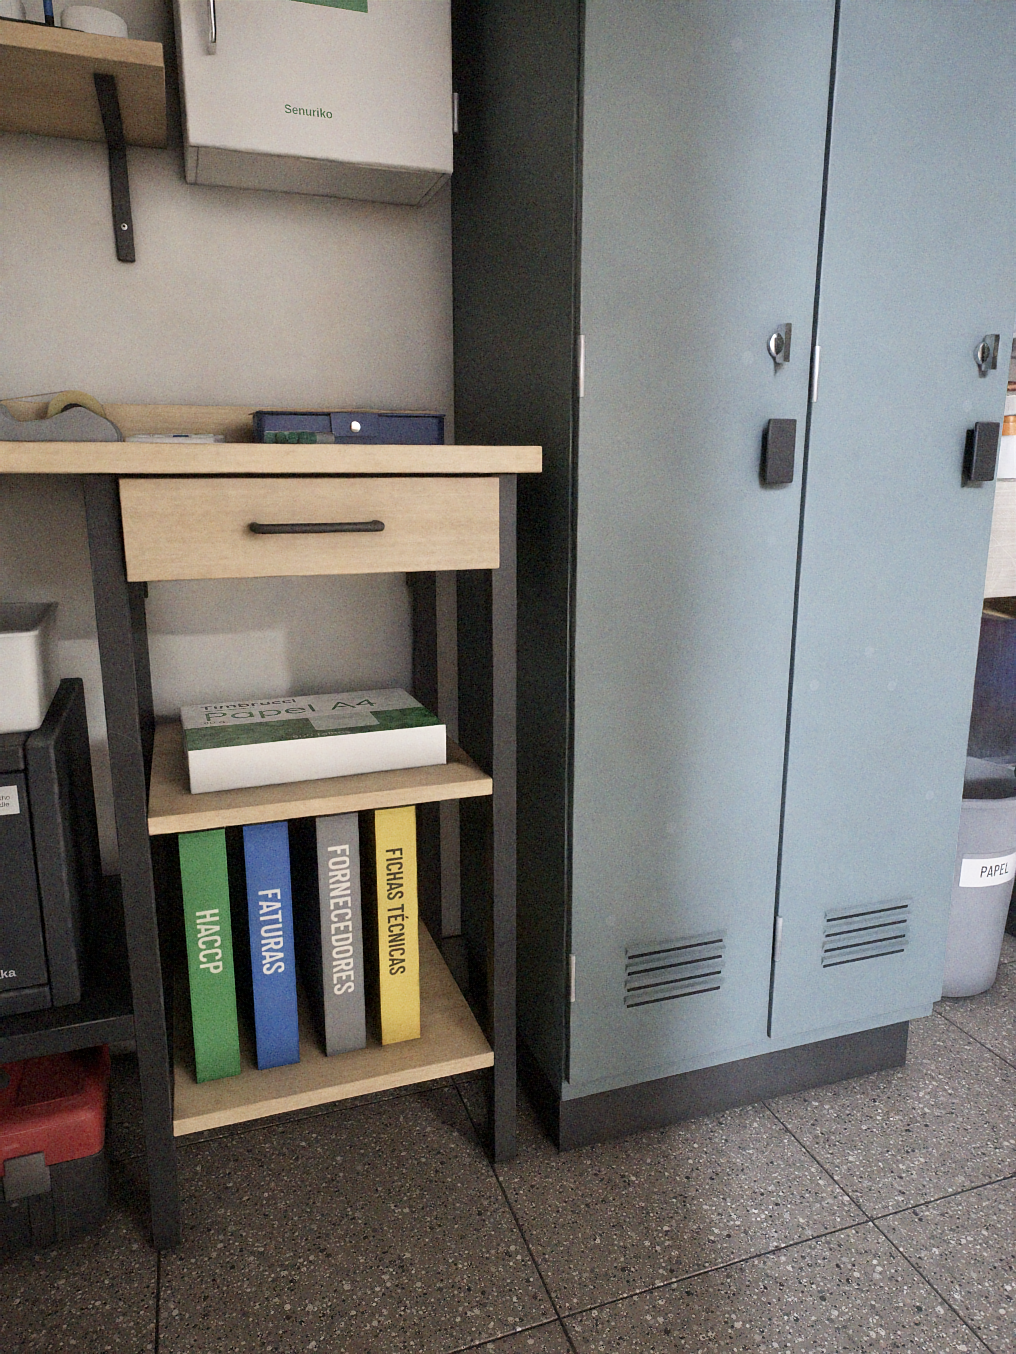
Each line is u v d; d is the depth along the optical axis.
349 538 0.952
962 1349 0.954
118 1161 1.210
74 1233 1.091
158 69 0.968
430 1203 1.137
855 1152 1.222
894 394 1.099
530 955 1.240
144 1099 1.030
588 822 1.079
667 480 1.024
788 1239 1.085
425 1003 1.273
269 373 1.305
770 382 1.042
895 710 1.196
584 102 0.914
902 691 1.193
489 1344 0.956
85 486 0.888
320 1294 1.014
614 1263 1.052
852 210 1.033
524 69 1.042
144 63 0.956
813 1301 1.006
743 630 1.096
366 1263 1.053
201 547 0.907
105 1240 1.086
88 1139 1.070
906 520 1.141
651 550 1.035
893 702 1.192
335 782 1.079
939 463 1.140
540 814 1.164
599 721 1.057
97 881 1.260
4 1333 0.973
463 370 1.338
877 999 1.288
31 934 0.996
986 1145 1.236
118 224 1.201
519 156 1.075
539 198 1.027
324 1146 1.232
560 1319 0.985
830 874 1.215
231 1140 1.244
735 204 0.986
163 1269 1.047
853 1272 1.042
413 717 1.163
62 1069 1.136
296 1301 1.006
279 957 1.112
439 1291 1.017
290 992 1.125
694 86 0.946
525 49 1.036
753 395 1.038
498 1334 0.967
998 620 1.829
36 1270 1.047
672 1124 1.272
